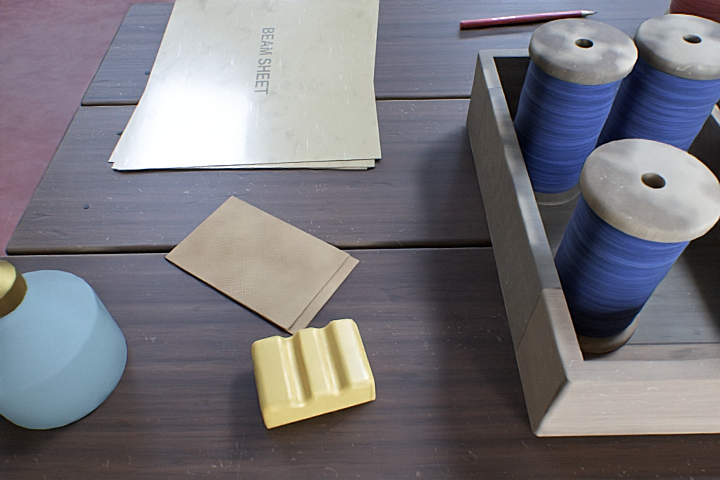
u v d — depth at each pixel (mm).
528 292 298
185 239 387
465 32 562
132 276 369
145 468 289
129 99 497
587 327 305
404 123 469
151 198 416
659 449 291
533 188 386
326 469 287
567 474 284
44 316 272
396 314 347
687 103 328
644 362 248
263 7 595
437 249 381
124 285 365
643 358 314
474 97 429
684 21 340
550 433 292
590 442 294
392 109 482
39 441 299
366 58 529
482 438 296
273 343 305
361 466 288
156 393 316
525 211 308
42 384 269
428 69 521
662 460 288
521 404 308
